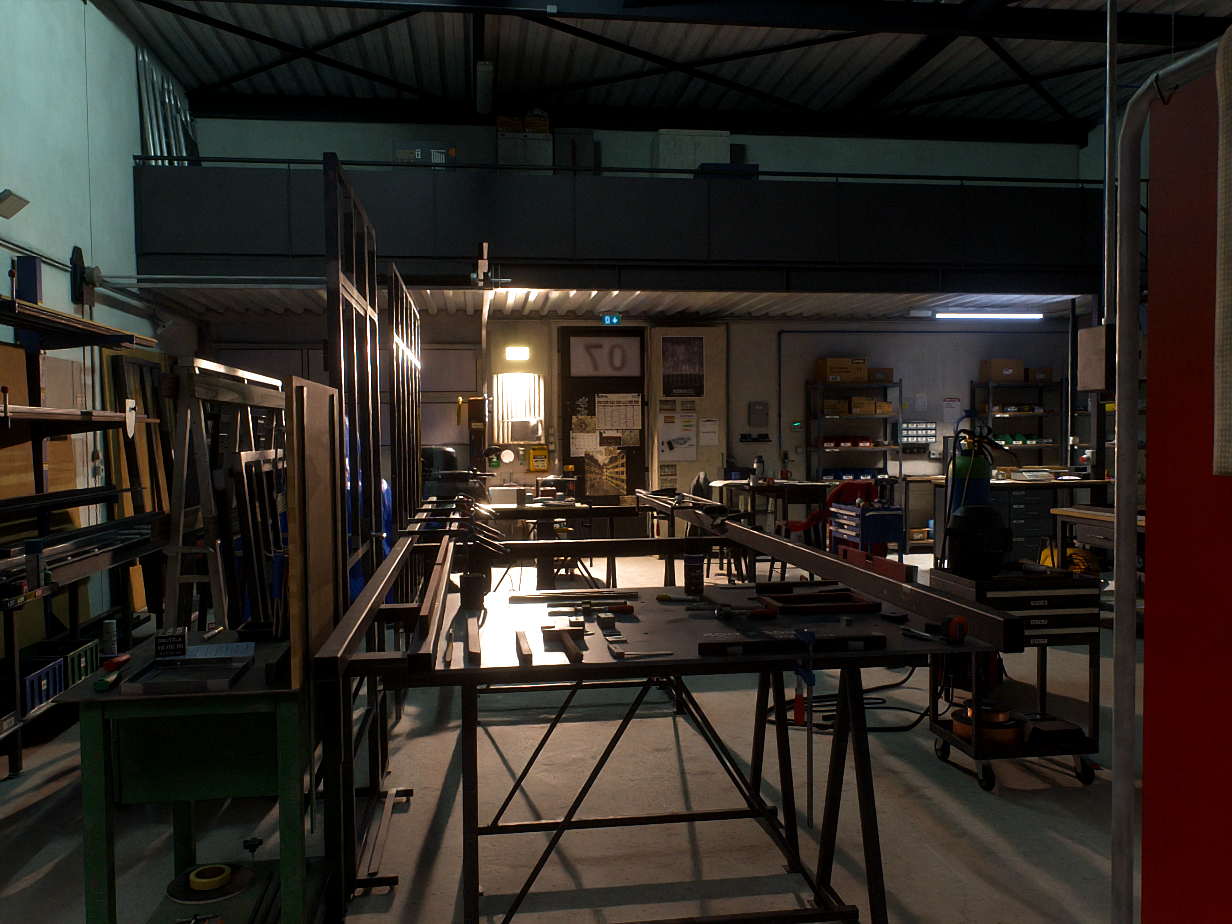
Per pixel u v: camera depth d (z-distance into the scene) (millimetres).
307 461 2372
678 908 3018
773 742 4612
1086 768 3996
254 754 2462
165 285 7594
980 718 3948
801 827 3623
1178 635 1226
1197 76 10029
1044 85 10534
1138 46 9479
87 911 2240
